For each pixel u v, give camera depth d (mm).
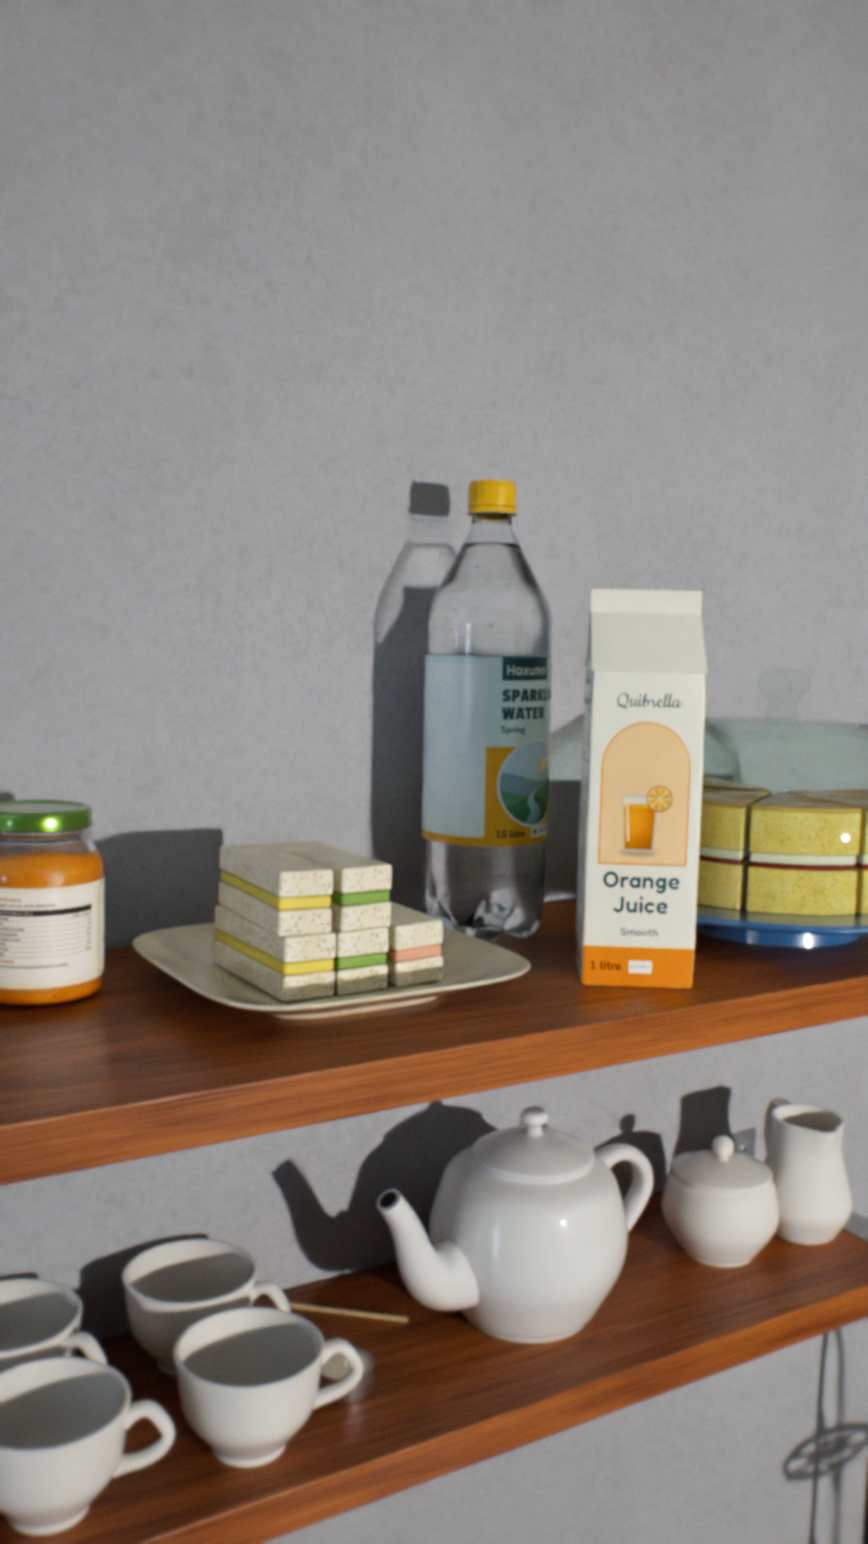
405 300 918
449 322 938
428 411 937
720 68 1043
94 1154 568
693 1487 1203
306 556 899
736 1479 1233
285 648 898
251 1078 609
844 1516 1325
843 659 1190
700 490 1079
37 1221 849
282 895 696
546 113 962
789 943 900
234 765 887
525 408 980
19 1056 633
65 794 829
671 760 768
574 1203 866
